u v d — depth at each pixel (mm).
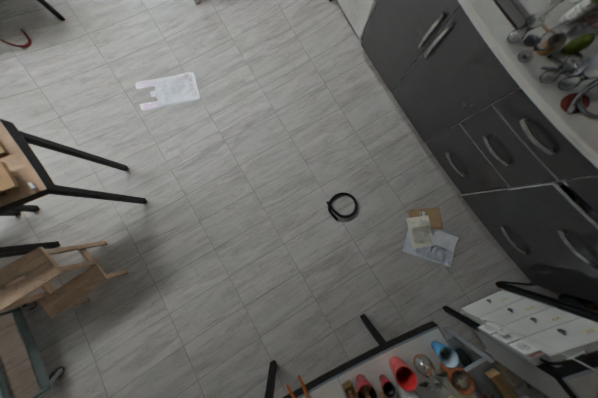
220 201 2095
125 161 2135
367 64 2266
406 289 2011
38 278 1569
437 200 2107
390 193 2113
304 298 1995
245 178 2123
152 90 2220
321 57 2274
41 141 1490
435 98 1764
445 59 1565
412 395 1141
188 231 2060
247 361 1934
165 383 1917
